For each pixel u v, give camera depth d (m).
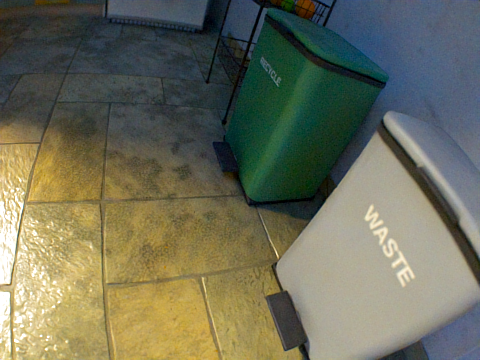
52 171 0.653
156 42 1.468
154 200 0.723
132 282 0.548
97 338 0.436
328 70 0.531
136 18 1.529
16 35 1.094
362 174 0.417
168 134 0.929
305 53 0.536
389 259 0.362
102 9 1.521
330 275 0.483
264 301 0.623
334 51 0.529
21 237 0.496
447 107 0.539
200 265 0.637
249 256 0.702
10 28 1.136
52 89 0.885
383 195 0.377
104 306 0.487
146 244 0.624
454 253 0.263
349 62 0.534
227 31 1.869
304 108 0.598
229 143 0.936
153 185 0.755
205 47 1.635
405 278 0.332
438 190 0.283
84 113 0.857
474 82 0.456
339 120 0.666
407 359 0.592
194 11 1.636
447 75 0.527
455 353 0.457
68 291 0.473
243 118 0.830
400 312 0.333
